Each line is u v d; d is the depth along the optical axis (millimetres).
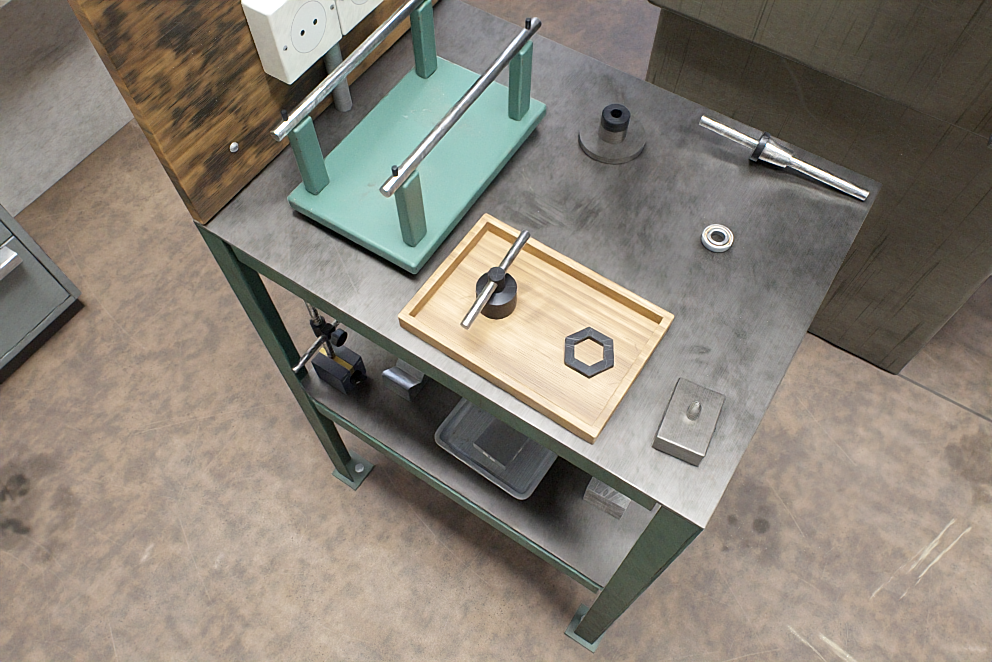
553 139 848
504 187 814
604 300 738
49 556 1459
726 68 1283
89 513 1500
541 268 757
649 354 692
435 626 1392
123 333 1702
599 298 739
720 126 821
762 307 738
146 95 642
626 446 668
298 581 1433
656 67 1366
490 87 847
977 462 1540
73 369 1658
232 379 1644
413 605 1410
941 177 1208
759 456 1549
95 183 1919
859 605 1405
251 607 1410
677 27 1277
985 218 1219
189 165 726
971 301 1729
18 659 1369
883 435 1570
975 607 1402
